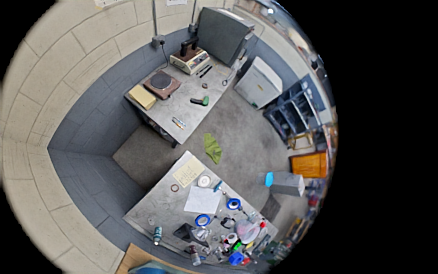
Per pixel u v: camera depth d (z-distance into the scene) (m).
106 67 0.583
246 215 0.631
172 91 0.897
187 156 0.790
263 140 1.717
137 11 0.363
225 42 0.777
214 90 0.949
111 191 0.868
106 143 1.274
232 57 0.885
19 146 0.214
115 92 0.844
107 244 0.323
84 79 0.505
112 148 1.504
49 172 0.382
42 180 0.291
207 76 0.991
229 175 1.585
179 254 0.527
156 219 0.674
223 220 0.637
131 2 0.279
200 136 1.743
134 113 1.380
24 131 0.253
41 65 0.197
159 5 0.393
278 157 1.615
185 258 0.513
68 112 0.545
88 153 1.047
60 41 0.204
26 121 0.251
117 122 1.193
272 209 1.310
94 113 0.792
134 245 0.427
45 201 0.226
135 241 0.485
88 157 1.005
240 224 0.585
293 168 1.367
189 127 0.861
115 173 1.278
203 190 0.728
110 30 0.378
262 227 0.539
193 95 0.930
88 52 0.392
